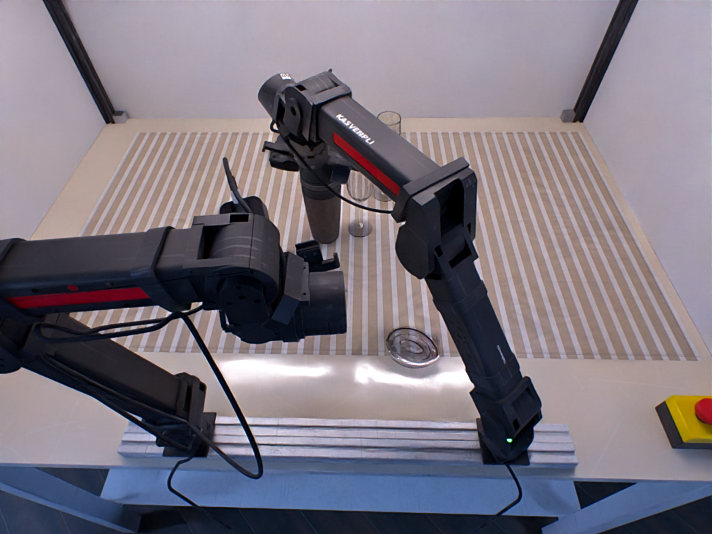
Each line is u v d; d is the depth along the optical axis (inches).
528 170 44.75
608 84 44.80
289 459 27.05
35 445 28.37
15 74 38.34
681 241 34.37
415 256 20.17
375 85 48.34
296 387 30.50
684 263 34.03
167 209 42.24
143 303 14.53
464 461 26.17
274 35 44.46
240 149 48.09
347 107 21.49
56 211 42.45
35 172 40.79
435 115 51.02
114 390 19.51
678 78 34.85
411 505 49.42
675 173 35.09
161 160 47.15
